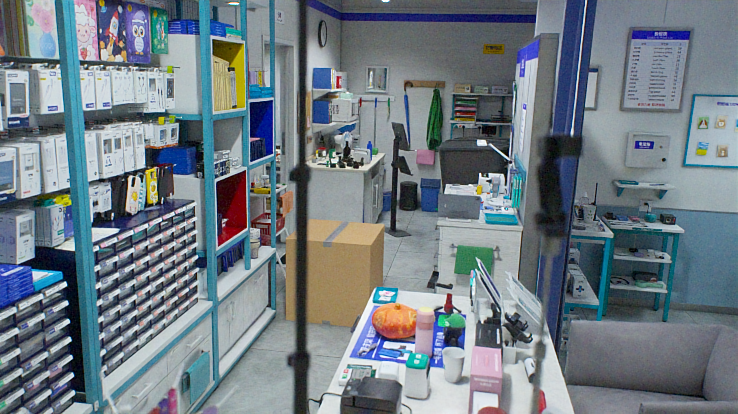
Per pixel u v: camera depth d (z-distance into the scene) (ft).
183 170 10.458
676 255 14.176
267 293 13.754
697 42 14.034
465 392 5.964
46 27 6.824
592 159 14.964
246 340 12.340
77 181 6.580
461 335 6.958
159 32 9.236
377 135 26.212
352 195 20.048
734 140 14.297
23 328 6.176
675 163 14.654
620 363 8.219
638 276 14.941
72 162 6.537
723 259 14.919
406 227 22.851
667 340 8.236
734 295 15.051
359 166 20.485
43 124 7.791
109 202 8.193
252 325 13.075
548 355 6.822
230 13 13.971
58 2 6.186
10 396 6.310
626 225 14.246
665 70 14.247
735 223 14.699
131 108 8.959
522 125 12.681
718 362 7.955
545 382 6.214
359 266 13.347
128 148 8.506
